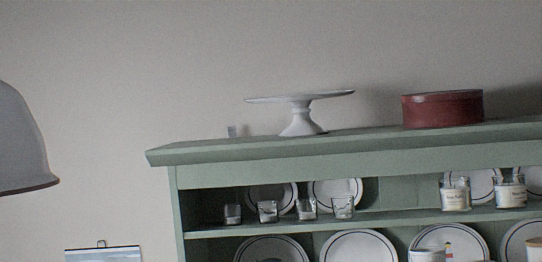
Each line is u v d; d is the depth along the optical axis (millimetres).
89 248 3645
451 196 3244
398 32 3443
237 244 3535
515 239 3386
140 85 3584
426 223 3213
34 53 3632
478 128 3122
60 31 3613
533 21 3377
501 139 3146
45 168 1705
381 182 3449
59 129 3638
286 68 3506
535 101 3394
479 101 3233
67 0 3601
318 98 3231
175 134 3578
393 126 3397
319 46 3484
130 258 3627
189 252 3372
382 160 3216
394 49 3449
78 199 3645
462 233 3411
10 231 3690
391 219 3230
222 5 3523
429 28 3427
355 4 3457
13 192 1615
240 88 3534
